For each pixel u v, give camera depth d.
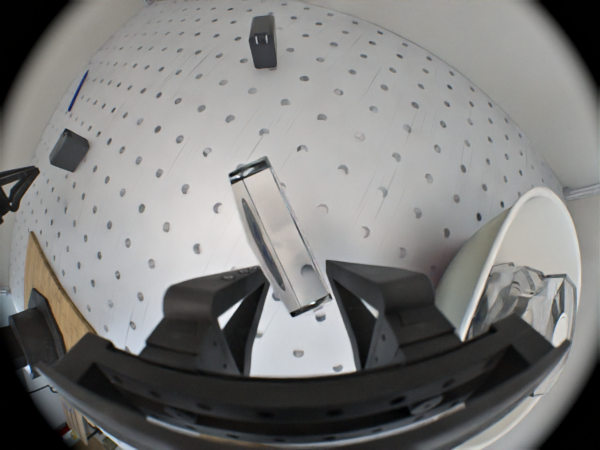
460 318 0.093
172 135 0.211
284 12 0.241
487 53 0.168
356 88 0.223
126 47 0.232
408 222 0.208
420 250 0.205
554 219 0.111
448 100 0.230
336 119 0.217
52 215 0.192
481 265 0.097
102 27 0.196
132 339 0.183
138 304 0.189
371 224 0.206
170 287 0.055
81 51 0.190
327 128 0.216
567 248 0.105
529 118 0.201
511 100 0.206
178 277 0.195
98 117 0.212
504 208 0.216
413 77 0.231
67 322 0.164
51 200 0.195
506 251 0.179
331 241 0.203
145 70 0.223
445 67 0.239
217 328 0.053
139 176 0.204
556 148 0.189
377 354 0.055
